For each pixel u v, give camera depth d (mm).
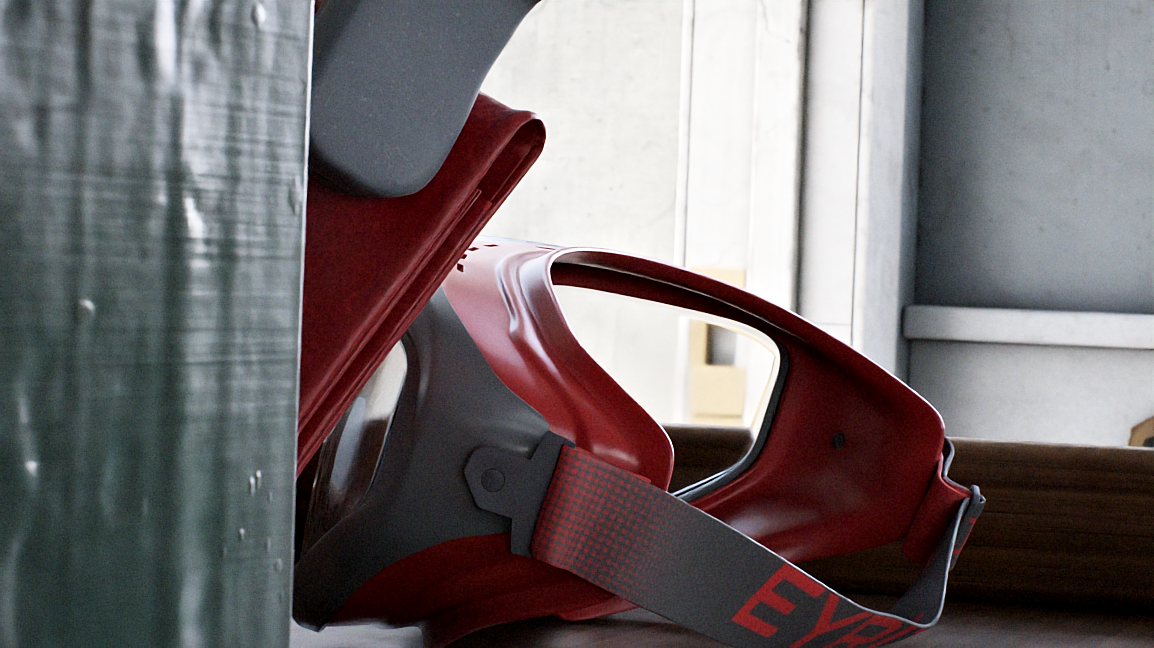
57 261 246
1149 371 1736
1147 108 1742
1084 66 1756
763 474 596
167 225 263
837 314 1667
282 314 284
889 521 572
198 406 270
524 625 554
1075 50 1758
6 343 239
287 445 287
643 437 451
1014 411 1765
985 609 609
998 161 1775
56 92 245
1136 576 608
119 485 257
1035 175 1767
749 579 473
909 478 570
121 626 258
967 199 1782
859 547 575
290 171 285
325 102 394
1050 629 576
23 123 240
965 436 1776
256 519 281
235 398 276
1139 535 608
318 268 410
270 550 284
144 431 261
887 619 501
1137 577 608
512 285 485
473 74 405
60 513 248
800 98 1665
